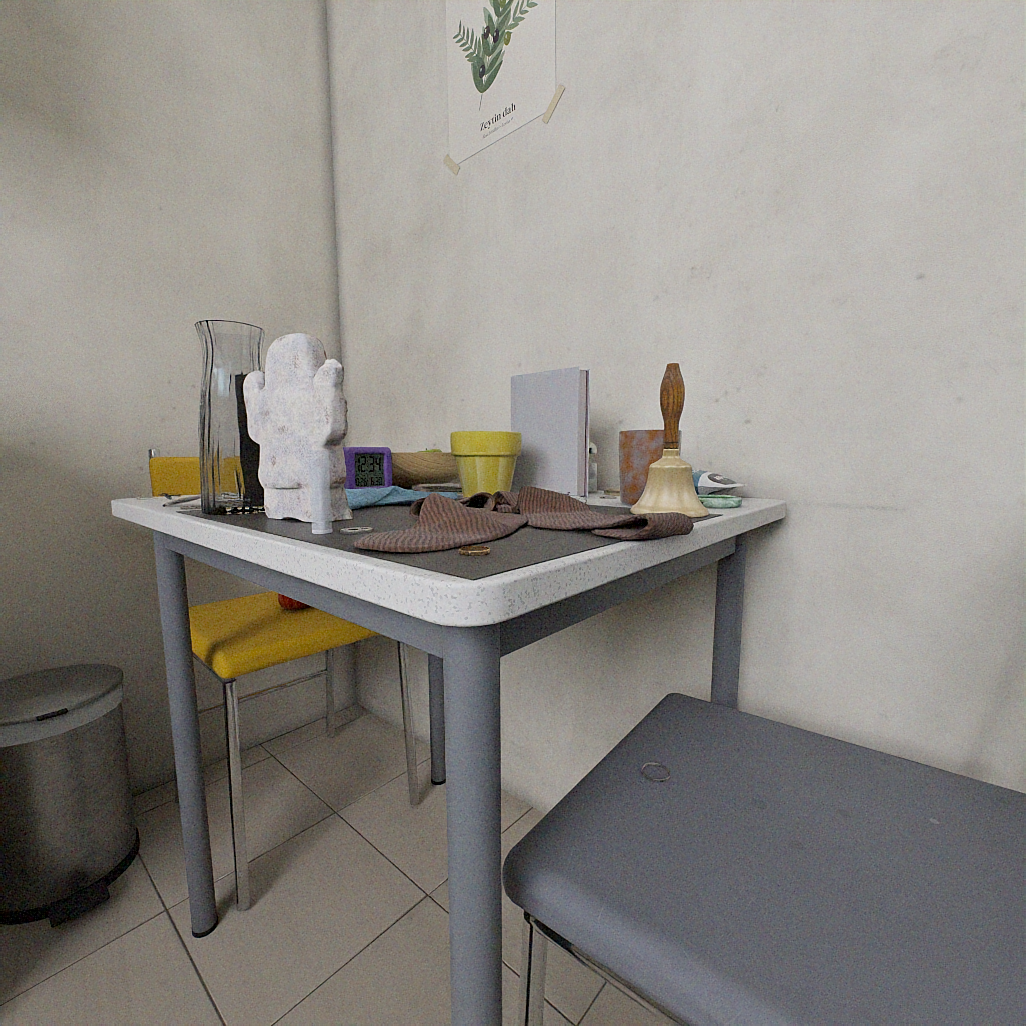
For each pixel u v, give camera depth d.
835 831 0.437
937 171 0.602
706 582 0.840
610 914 0.361
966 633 0.627
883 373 0.656
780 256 0.721
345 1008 0.736
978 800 0.475
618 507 0.613
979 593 0.615
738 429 0.783
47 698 0.875
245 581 1.353
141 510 0.630
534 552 0.327
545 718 1.108
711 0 0.747
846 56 0.648
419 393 1.284
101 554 1.115
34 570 1.033
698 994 0.314
